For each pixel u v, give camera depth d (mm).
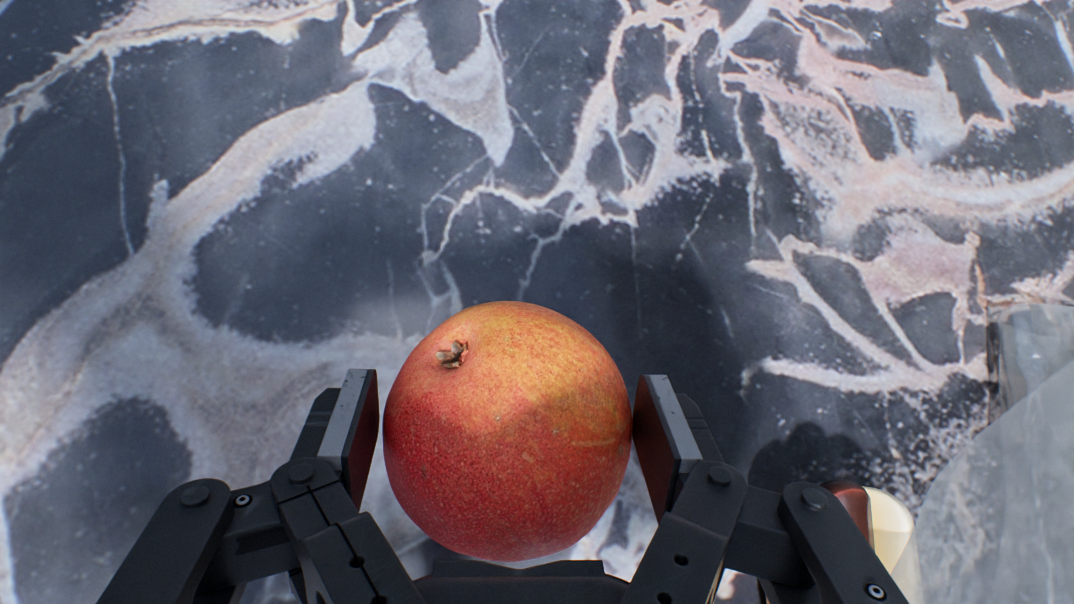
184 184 313
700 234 337
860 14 387
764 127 359
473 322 174
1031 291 350
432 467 158
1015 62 390
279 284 306
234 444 285
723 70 366
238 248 308
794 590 138
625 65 360
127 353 290
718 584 138
